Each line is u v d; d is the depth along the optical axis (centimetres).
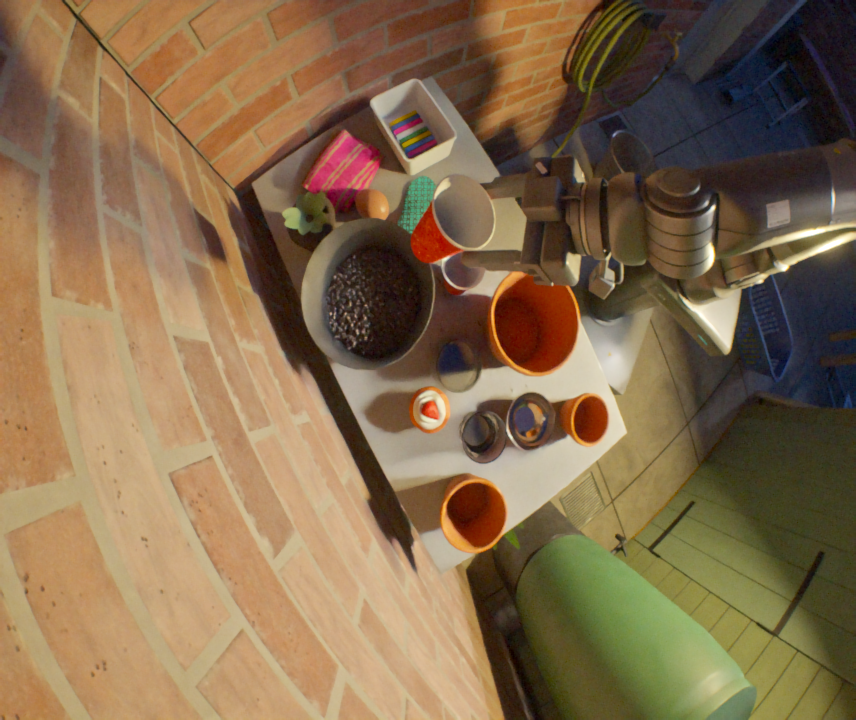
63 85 14.2
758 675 40.5
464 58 73.9
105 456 14.4
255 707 14.7
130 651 9.5
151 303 25.5
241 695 14.4
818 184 12.7
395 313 62.3
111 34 21.4
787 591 52.0
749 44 109.4
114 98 24.7
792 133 163.8
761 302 140.0
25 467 8.1
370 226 57.3
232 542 22.9
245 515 27.0
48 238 13.2
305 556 32.7
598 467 147.2
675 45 87.3
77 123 17.0
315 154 69.3
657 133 155.9
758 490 97.2
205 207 48.4
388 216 68.8
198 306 35.3
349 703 23.4
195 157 51.8
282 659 20.0
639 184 24.1
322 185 66.0
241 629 18.6
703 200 19.0
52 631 5.8
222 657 15.3
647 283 72.2
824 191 12.4
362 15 48.4
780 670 34.4
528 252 30.7
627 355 118.9
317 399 67.1
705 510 118.5
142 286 24.8
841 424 67.3
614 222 24.9
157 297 27.1
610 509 146.2
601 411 61.3
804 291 154.8
